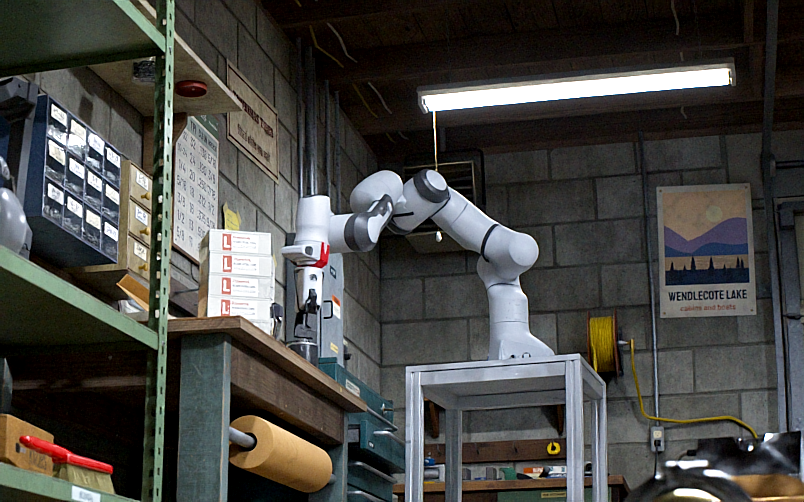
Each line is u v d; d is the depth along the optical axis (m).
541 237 6.163
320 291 3.468
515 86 5.013
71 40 2.854
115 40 2.842
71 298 2.346
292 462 2.987
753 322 5.631
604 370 5.725
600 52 5.307
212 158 4.423
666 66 4.748
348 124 6.151
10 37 2.854
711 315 5.722
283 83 5.253
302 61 5.543
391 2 5.104
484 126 6.474
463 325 6.232
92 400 3.390
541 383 3.842
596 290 5.991
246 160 4.771
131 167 3.395
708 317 5.730
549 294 6.085
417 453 3.686
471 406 4.044
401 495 5.547
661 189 5.954
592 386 3.678
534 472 5.922
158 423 2.641
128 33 2.806
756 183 5.758
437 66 5.605
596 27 5.337
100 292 3.552
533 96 5.033
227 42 4.690
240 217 4.666
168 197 2.765
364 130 6.331
